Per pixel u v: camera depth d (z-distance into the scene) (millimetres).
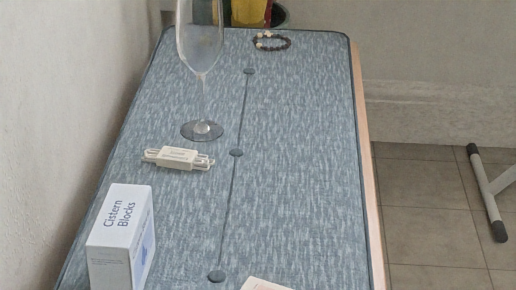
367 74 1878
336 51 1256
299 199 901
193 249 821
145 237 756
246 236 842
